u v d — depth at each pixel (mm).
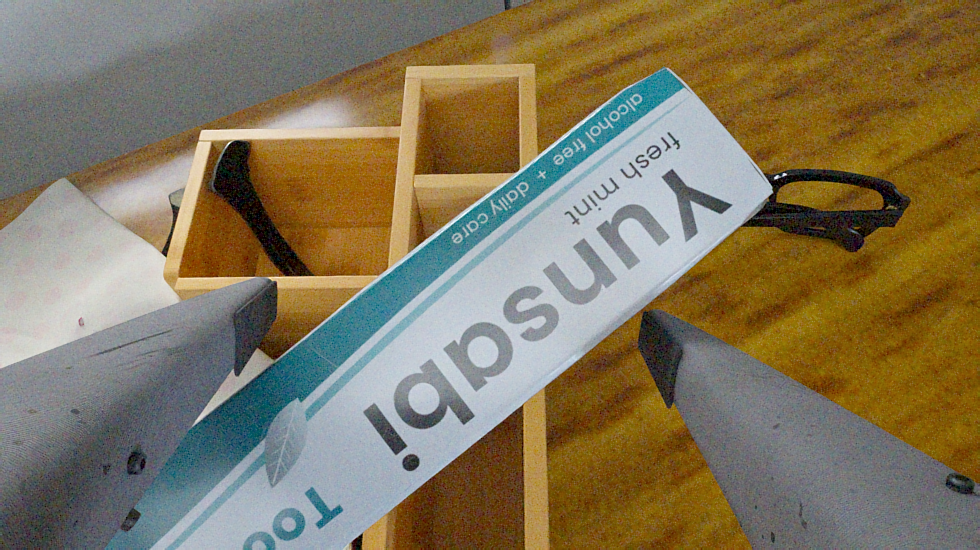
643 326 166
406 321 143
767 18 476
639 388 352
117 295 339
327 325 144
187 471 141
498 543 312
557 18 484
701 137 147
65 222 405
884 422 339
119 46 513
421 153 293
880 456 96
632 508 324
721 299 374
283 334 333
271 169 352
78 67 511
